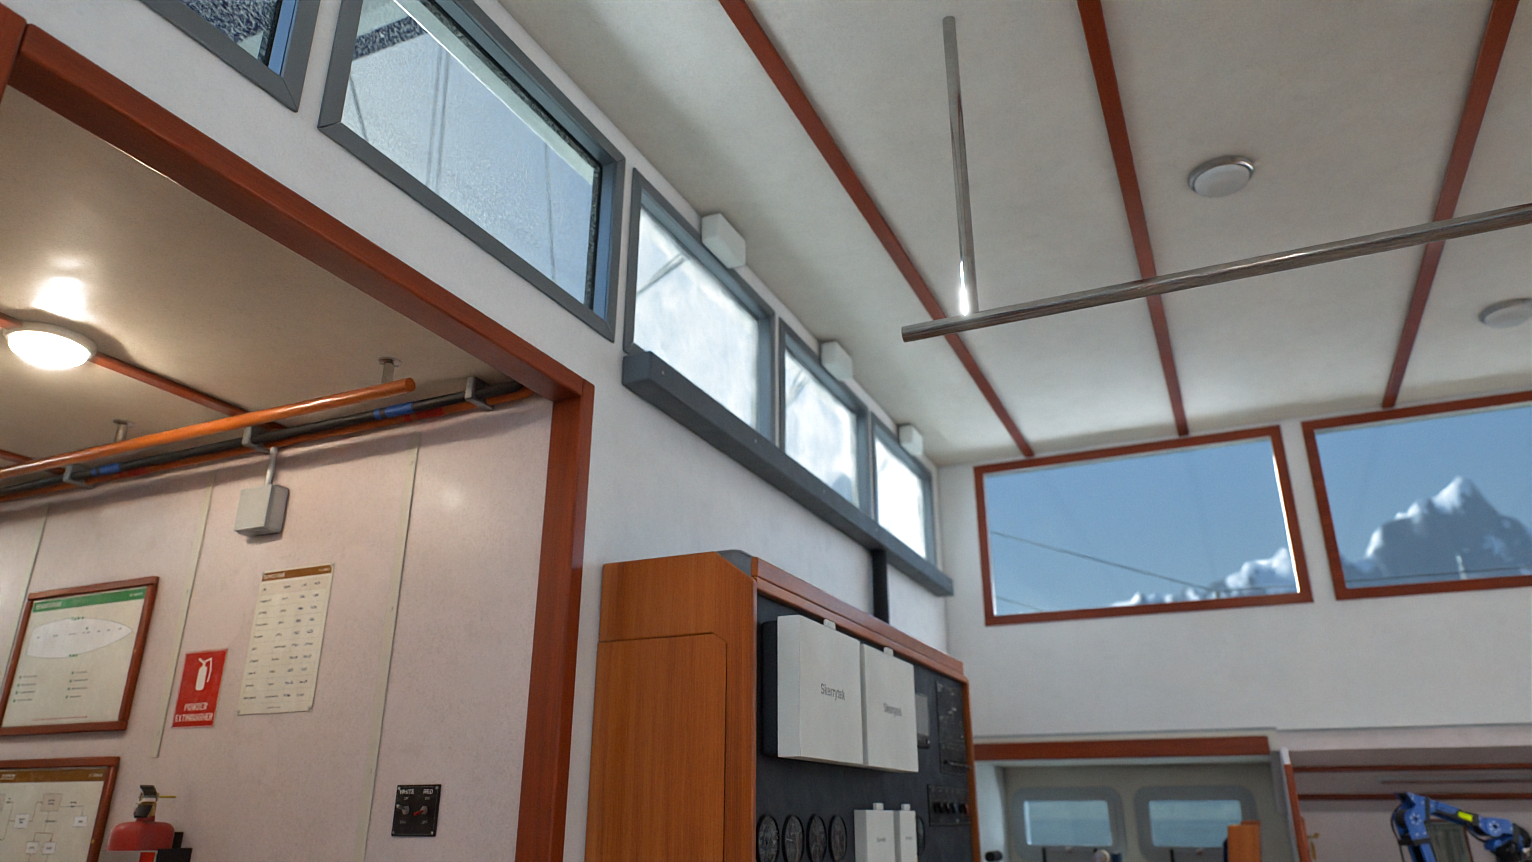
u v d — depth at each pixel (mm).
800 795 1872
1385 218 2563
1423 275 2803
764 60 2013
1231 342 3232
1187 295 2943
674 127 2231
